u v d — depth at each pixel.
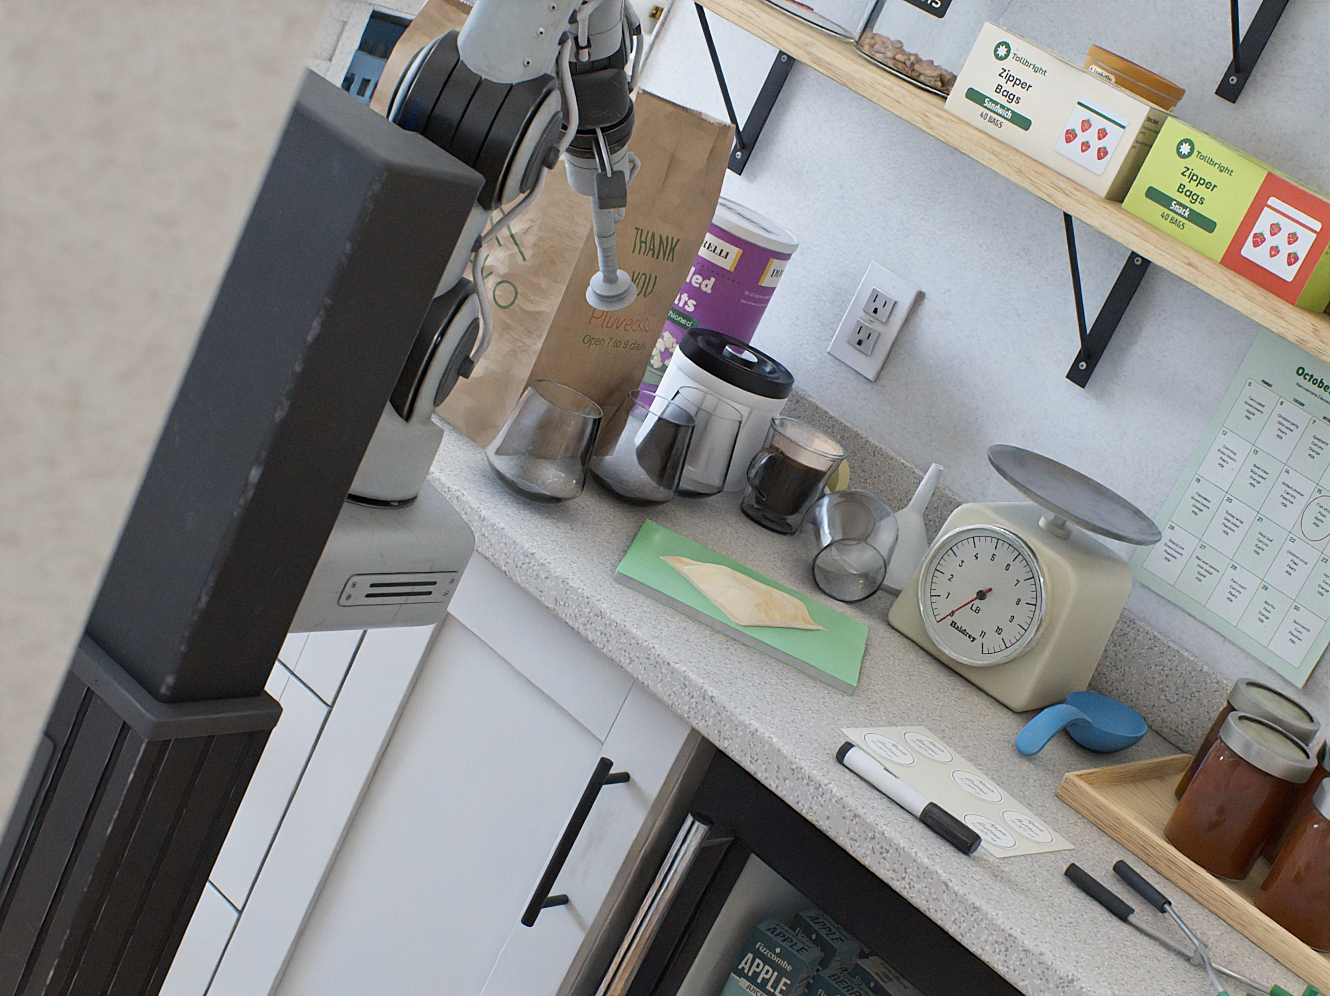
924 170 2.423
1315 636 2.153
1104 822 1.914
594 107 1.798
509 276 2.081
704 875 1.878
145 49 0.433
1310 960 1.802
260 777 2.178
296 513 1.388
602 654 1.928
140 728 1.375
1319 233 1.923
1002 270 2.365
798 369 2.517
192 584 1.373
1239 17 2.209
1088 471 2.303
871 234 2.462
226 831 1.486
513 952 1.983
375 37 5.082
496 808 2.008
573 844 1.898
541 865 1.976
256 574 1.391
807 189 2.512
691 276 2.393
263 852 2.174
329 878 2.131
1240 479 2.202
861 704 1.939
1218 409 2.217
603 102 1.797
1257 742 1.868
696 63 2.606
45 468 0.470
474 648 2.025
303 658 2.144
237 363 1.350
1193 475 2.231
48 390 0.460
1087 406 2.304
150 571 1.394
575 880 1.942
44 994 1.435
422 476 1.561
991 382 2.371
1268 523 2.185
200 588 1.369
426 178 1.312
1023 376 2.349
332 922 2.128
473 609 2.016
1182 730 2.210
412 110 1.453
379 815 2.093
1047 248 2.334
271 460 1.345
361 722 2.097
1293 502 2.170
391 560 1.516
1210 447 2.222
